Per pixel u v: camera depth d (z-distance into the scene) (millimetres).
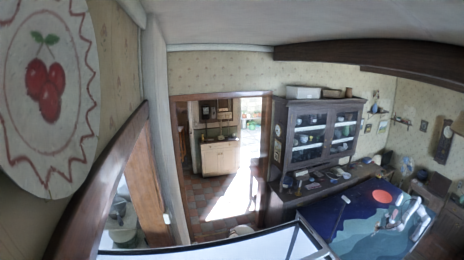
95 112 212
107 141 297
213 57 1881
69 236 112
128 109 463
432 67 533
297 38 1342
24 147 80
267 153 2419
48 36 107
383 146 3364
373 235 1512
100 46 259
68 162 141
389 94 2945
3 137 54
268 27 1013
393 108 3102
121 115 395
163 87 1202
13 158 62
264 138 2355
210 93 1977
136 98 571
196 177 4270
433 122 2194
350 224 1745
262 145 2426
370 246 1388
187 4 580
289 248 994
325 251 687
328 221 1850
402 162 2934
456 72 404
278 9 645
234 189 3848
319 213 1993
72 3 123
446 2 173
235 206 3356
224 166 4280
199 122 4068
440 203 1706
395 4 335
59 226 111
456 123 777
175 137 2009
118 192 1179
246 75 2042
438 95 2025
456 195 1579
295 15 707
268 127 2305
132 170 722
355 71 2492
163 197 867
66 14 122
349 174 2519
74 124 169
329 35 1051
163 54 1282
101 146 265
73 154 154
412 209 1122
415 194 2428
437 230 1679
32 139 95
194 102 3922
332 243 1545
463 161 1530
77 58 170
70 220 124
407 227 1449
